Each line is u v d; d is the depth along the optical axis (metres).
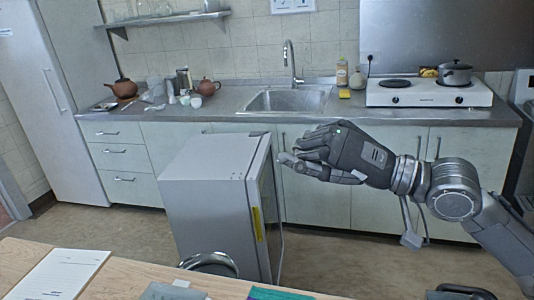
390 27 2.032
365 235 2.138
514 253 0.461
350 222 2.040
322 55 2.237
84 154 2.472
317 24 2.153
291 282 1.865
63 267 0.937
